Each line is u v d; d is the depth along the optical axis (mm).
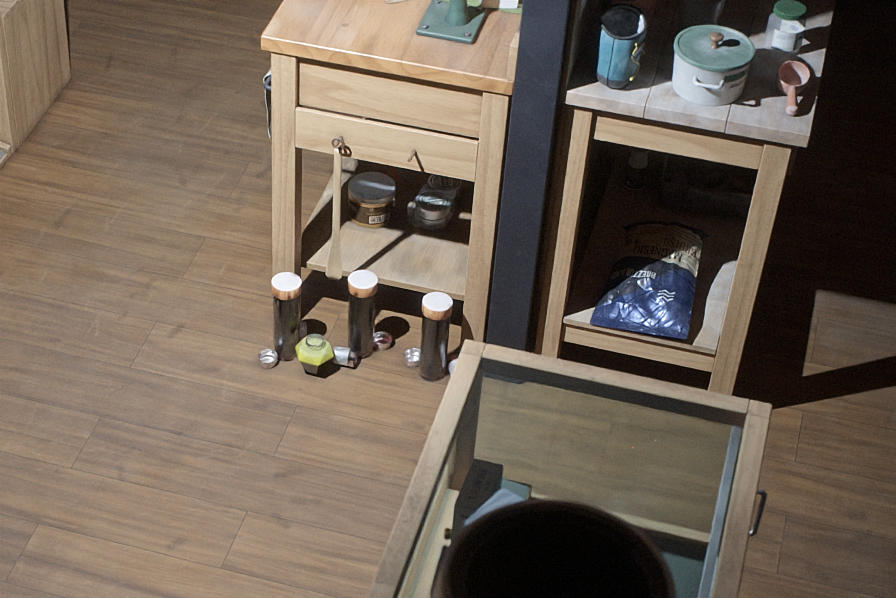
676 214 4653
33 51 5136
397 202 4728
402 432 4343
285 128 4191
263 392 4439
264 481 4213
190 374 4483
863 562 4057
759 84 3911
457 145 4075
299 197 4370
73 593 3949
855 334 4640
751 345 4601
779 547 4086
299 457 4273
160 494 4176
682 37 3853
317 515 4135
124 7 5770
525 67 3846
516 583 2445
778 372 4526
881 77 5542
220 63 5536
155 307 4672
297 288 4368
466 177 4129
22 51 5061
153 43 5614
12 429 4327
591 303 4381
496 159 4069
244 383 4462
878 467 4282
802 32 3962
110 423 4348
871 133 5316
